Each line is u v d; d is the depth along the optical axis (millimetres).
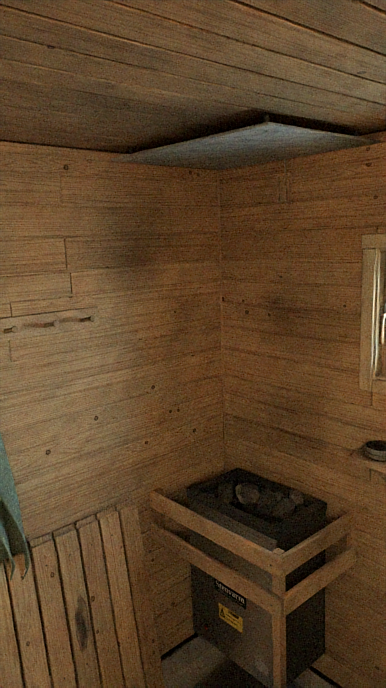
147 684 1980
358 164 1711
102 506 1973
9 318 1636
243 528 1879
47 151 1660
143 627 1980
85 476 1908
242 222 2099
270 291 2048
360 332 1781
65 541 1797
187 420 2205
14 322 1648
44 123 1370
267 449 2187
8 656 1661
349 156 1727
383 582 1879
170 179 2009
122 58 904
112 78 1011
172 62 931
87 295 1826
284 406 2093
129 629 1941
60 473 1840
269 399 2136
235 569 1944
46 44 833
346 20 780
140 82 1042
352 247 1767
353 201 1740
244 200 2075
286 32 815
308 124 1494
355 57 944
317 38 845
